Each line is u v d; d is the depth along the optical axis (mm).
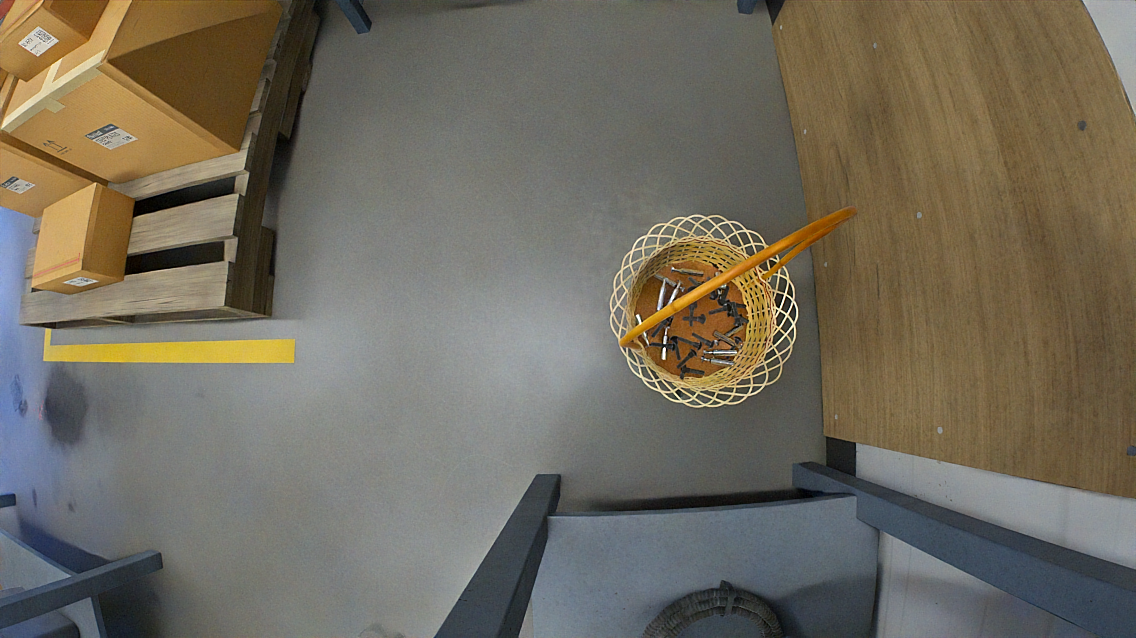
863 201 597
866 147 570
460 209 814
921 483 486
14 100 369
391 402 778
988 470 359
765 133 822
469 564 744
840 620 514
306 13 800
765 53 844
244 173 704
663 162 817
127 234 678
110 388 792
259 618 731
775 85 835
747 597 500
